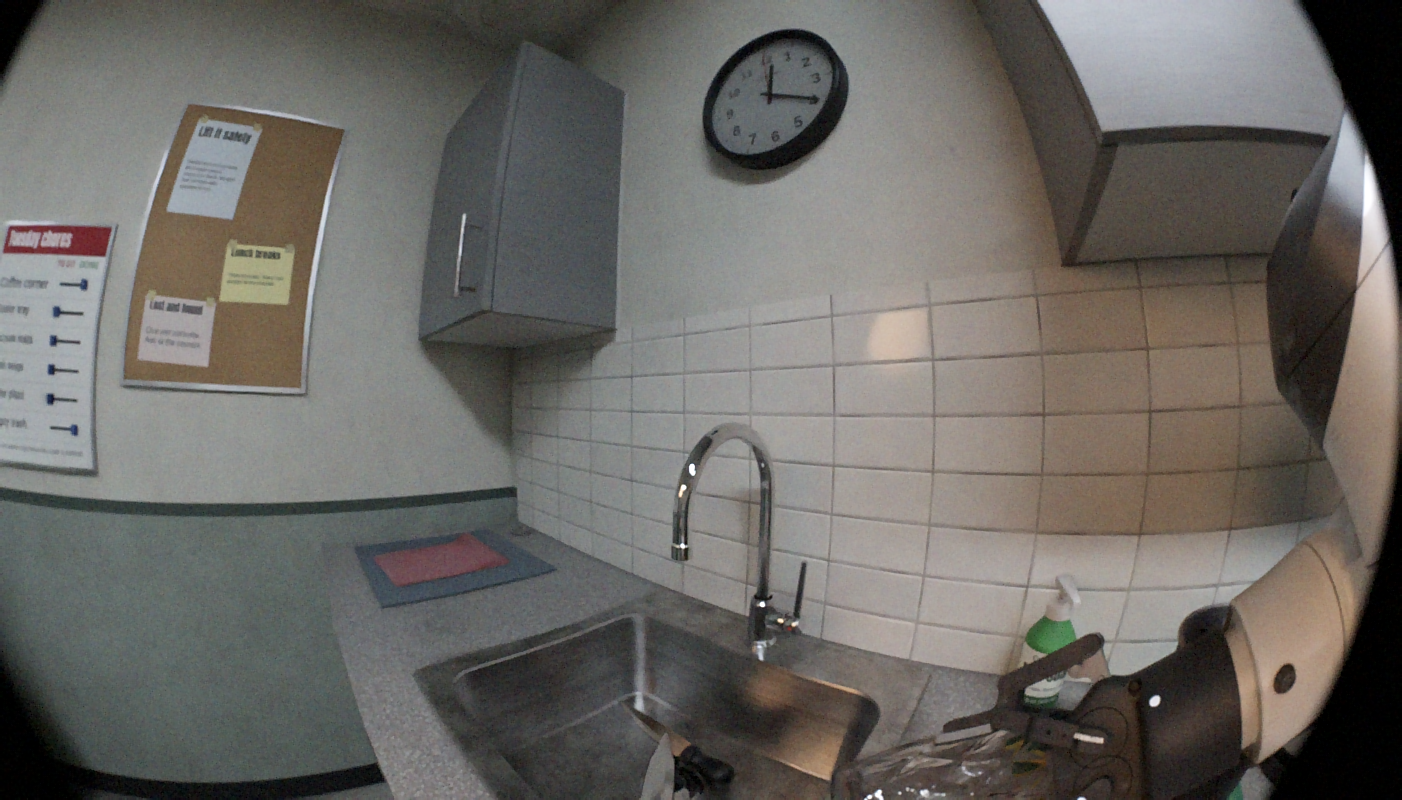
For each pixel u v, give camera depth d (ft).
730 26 2.547
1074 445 1.227
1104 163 0.588
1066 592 0.954
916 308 1.738
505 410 4.324
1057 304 1.295
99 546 1.139
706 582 2.480
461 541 3.174
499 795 0.865
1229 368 0.707
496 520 4.157
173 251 1.859
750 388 2.348
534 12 3.589
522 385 4.167
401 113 3.386
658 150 3.002
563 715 1.861
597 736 1.788
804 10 2.120
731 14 2.540
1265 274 0.523
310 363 2.898
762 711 1.701
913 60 1.684
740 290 2.456
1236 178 0.346
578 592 2.578
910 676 1.456
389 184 3.383
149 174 1.550
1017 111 1.352
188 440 2.018
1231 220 0.497
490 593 2.434
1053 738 0.326
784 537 2.144
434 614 2.041
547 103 2.707
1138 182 0.594
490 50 4.061
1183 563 0.780
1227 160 0.325
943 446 1.629
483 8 3.391
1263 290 0.542
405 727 1.088
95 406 1.296
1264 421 0.548
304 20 2.369
